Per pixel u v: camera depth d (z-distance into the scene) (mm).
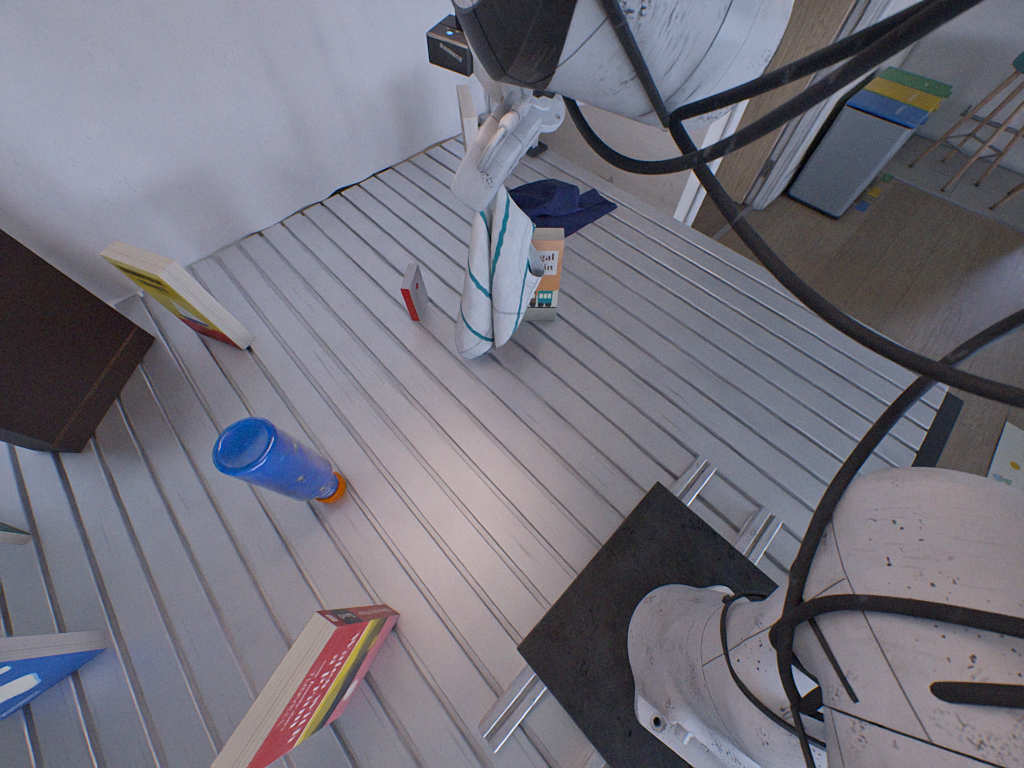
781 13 178
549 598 503
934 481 179
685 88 192
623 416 640
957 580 153
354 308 761
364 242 880
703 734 338
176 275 560
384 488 578
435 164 1022
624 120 1204
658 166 195
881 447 611
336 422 634
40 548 539
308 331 733
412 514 558
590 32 155
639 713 408
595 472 591
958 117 2559
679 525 516
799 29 1645
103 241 705
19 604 496
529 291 582
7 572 515
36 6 502
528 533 545
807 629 203
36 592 503
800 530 546
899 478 190
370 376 680
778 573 518
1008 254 2097
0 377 507
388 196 950
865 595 167
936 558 160
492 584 512
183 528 547
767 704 238
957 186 2426
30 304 535
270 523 552
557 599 503
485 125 290
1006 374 1689
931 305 1899
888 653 157
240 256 839
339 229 885
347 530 547
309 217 909
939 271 2024
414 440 617
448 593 506
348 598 503
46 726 433
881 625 163
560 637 451
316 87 789
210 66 660
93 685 453
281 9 677
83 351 604
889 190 2397
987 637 140
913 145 2678
